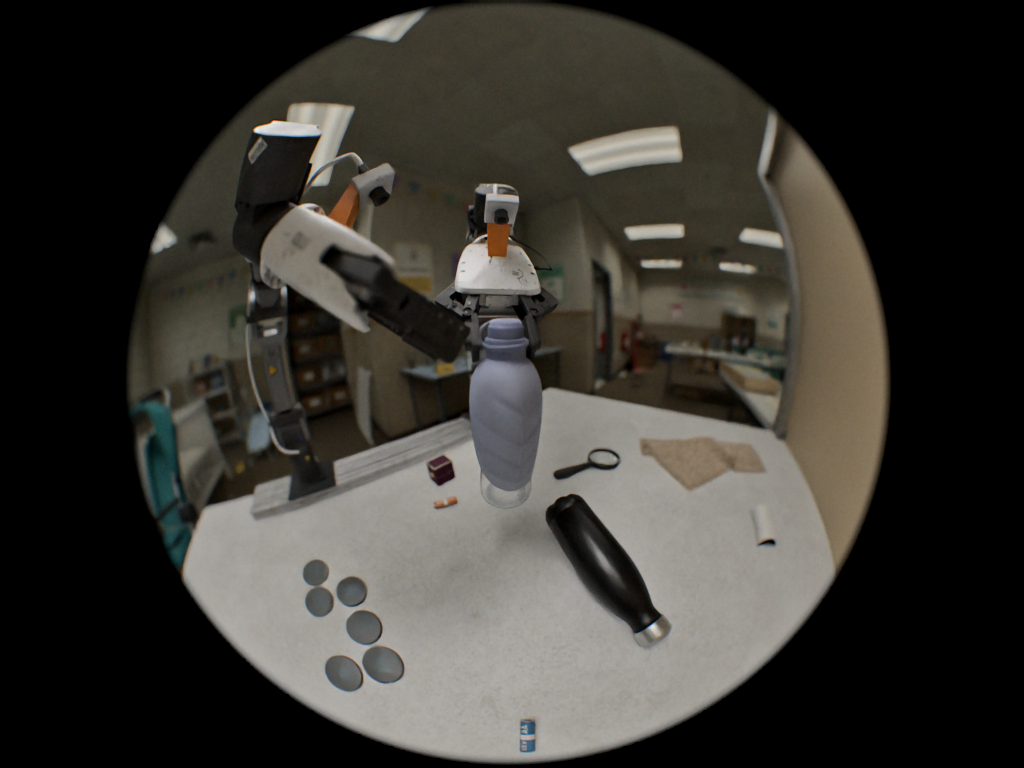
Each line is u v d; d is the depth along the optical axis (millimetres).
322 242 76
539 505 371
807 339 196
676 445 459
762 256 1848
